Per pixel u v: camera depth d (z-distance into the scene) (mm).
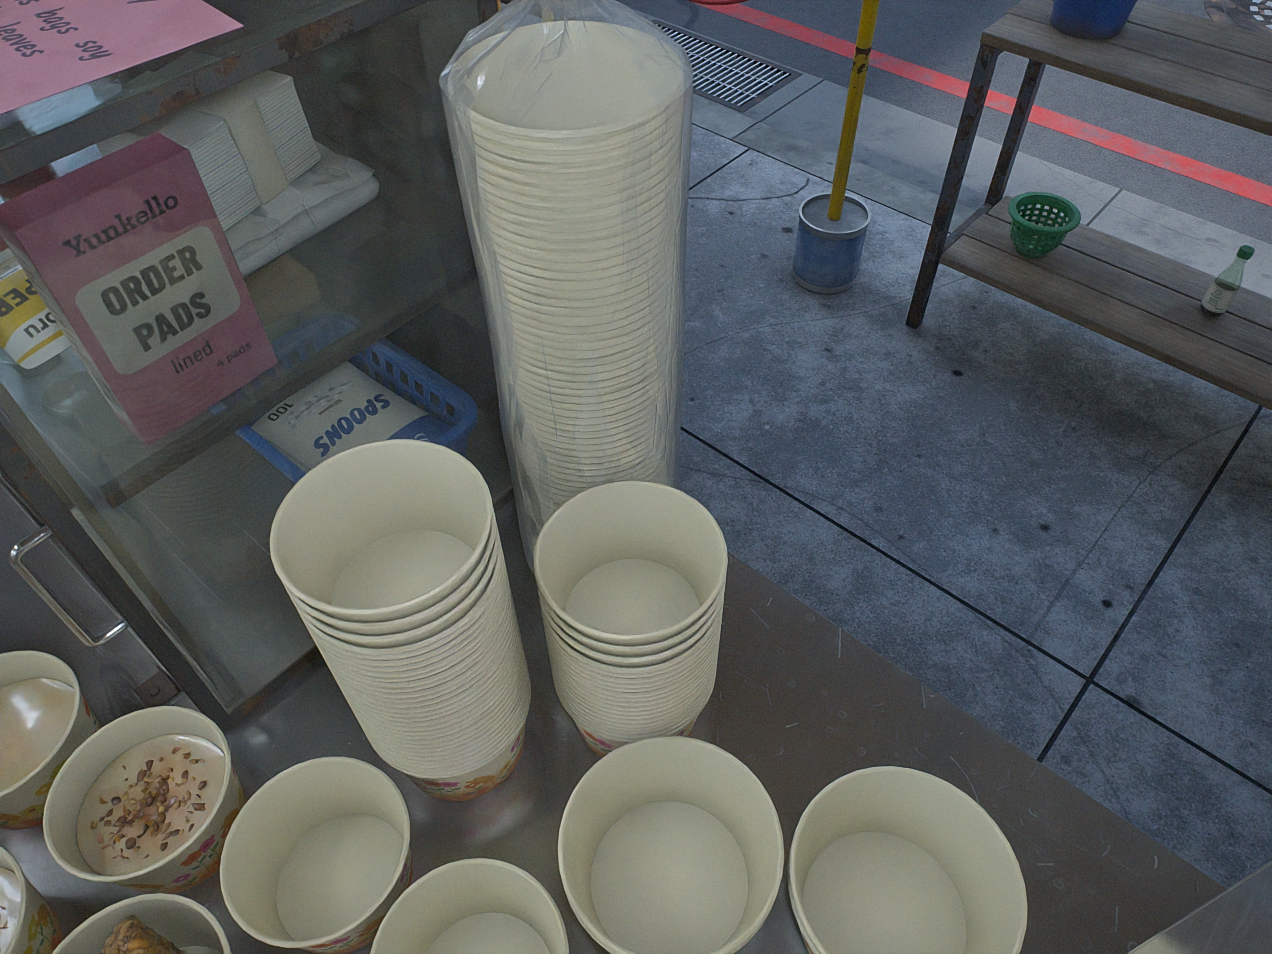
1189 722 1561
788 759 722
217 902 660
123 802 662
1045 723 1564
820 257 2241
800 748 728
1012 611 1708
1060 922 643
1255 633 1670
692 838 667
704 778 656
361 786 666
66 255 480
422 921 614
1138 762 1518
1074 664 1635
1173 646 1656
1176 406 2043
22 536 877
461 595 509
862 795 636
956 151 1880
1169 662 1635
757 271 2379
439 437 834
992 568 1771
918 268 2377
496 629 559
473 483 543
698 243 2462
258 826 639
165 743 689
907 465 1943
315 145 721
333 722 748
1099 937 636
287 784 647
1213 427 2001
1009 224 2125
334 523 565
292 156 702
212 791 664
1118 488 1894
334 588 572
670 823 675
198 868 647
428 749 603
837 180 2151
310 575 544
